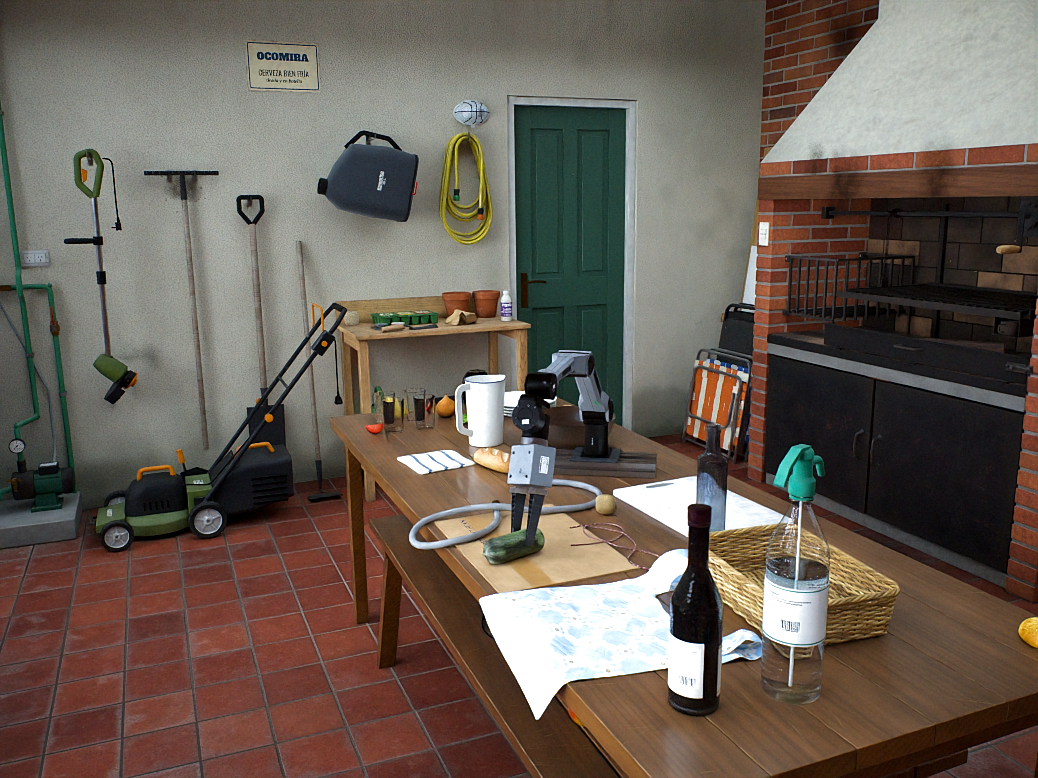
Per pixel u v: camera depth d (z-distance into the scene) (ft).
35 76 13.051
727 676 4.441
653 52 16.811
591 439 7.752
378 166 14.391
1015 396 10.547
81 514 14.092
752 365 15.192
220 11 13.837
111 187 13.713
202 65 13.883
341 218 15.153
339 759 7.814
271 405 15.175
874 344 12.545
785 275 14.655
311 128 14.689
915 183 11.588
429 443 8.863
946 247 13.698
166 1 13.525
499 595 5.336
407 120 15.272
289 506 14.446
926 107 11.581
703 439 17.252
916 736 3.974
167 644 9.919
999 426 10.818
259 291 14.694
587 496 7.198
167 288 14.297
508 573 5.686
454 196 15.450
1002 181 10.407
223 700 8.775
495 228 16.255
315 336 15.359
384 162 14.411
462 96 15.561
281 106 14.445
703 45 17.190
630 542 6.212
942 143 11.209
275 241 14.806
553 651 4.660
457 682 9.053
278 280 14.943
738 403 16.277
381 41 14.858
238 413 15.100
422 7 15.012
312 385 15.006
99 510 13.432
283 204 14.744
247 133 14.323
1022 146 10.169
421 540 8.944
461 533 6.390
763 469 15.259
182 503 13.309
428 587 7.842
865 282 15.323
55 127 13.273
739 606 5.051
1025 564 10.644
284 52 14.296
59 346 13.749
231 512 13.456
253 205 14.565
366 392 14.255
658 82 16.968
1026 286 12.498
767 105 17.764
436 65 15.286
